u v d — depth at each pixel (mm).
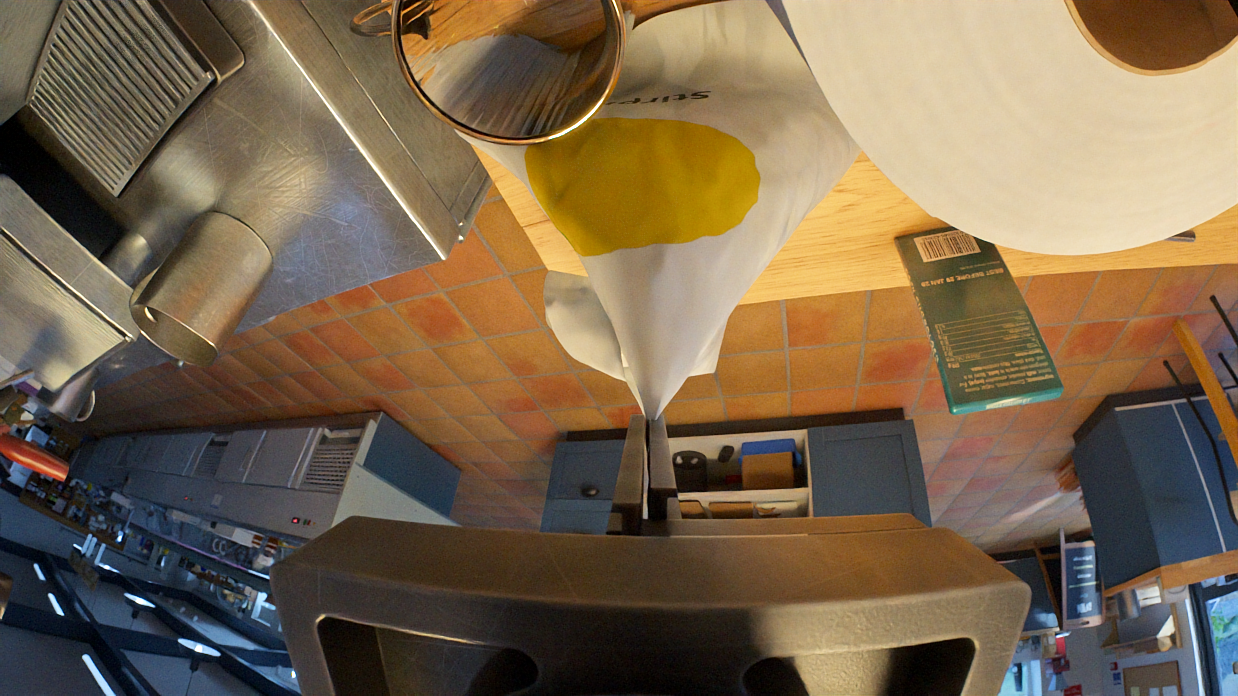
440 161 359
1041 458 2121
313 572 52
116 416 4511
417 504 2949
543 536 65
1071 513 2764
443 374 2290
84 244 383
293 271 395
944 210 67
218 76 201
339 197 316
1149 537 1186
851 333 1607
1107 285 1099
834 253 344
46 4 128
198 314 304
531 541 63
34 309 328
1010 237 67
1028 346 222
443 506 3183
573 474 2367
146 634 4310
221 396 3095
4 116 179
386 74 297
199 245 313
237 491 2886
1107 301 1150
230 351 2451
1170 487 1195
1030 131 50
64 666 2693
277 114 255
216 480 3133
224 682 4447
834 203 306
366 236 349
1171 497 1176
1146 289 1043
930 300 274
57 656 2795
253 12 193
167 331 341
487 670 62
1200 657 1660
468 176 402
